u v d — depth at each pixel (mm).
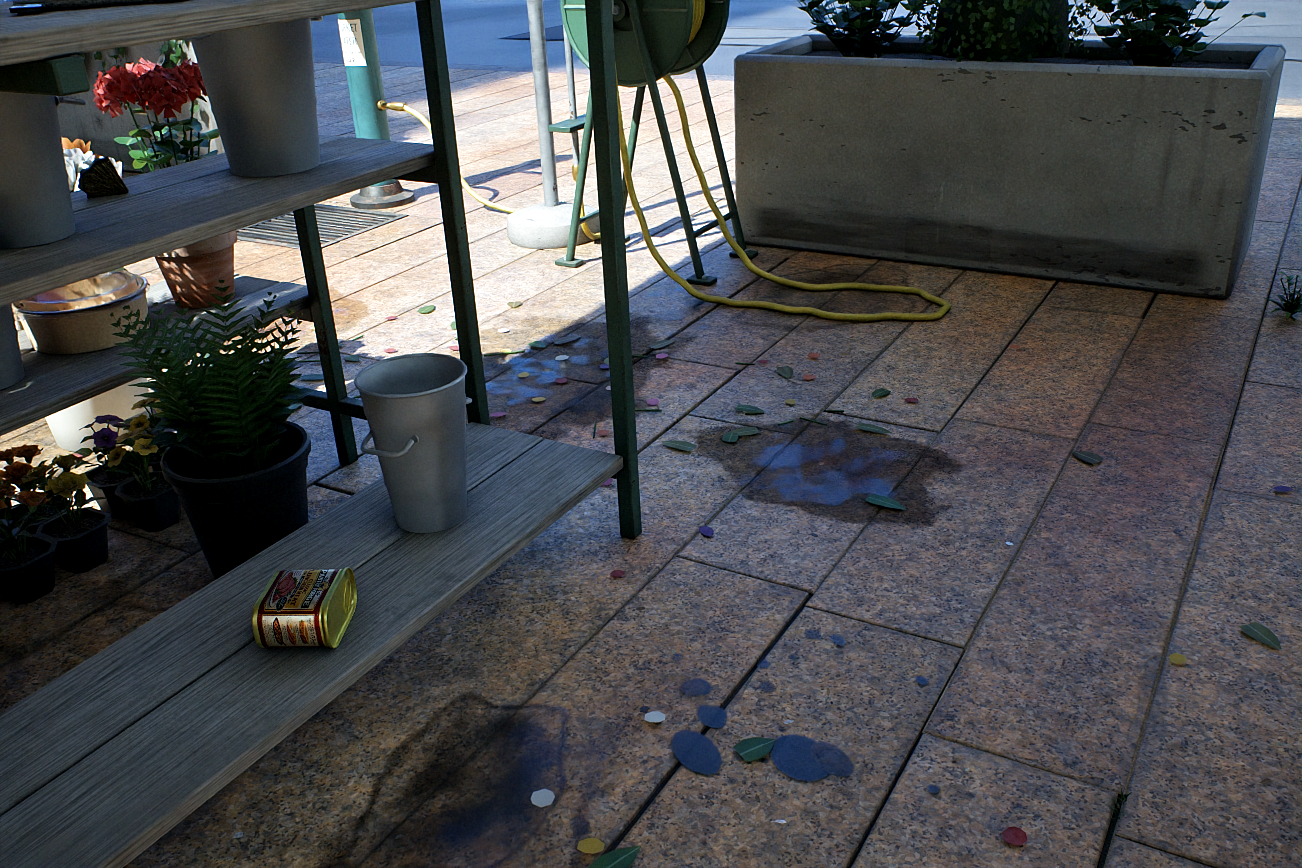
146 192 1448
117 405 2030
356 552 1426
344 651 1240
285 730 1142
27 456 1671
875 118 2725
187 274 1773
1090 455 1868
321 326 1852
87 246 1223
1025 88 2530
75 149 1931
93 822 1024
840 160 2810
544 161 3087
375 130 3501
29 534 1568
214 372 1569
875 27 2795
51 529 1677
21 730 1143
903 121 2694
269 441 1665
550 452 1656
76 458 1653
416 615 1296
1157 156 2451
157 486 1783
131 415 2061
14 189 1199
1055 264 2649
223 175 1513
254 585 1367
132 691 1192
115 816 1029
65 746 1118
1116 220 2545
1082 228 2588
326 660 1227
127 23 847
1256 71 2313
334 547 1439
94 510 1711
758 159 2919
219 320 1753
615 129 1449
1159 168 2459
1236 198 2408
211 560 1586
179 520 1809
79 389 1528
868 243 2860
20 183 1200
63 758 1103
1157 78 2392
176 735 1126
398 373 1475
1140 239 2535
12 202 1204
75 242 1240
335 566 1398
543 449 1666
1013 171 2614
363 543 1445
